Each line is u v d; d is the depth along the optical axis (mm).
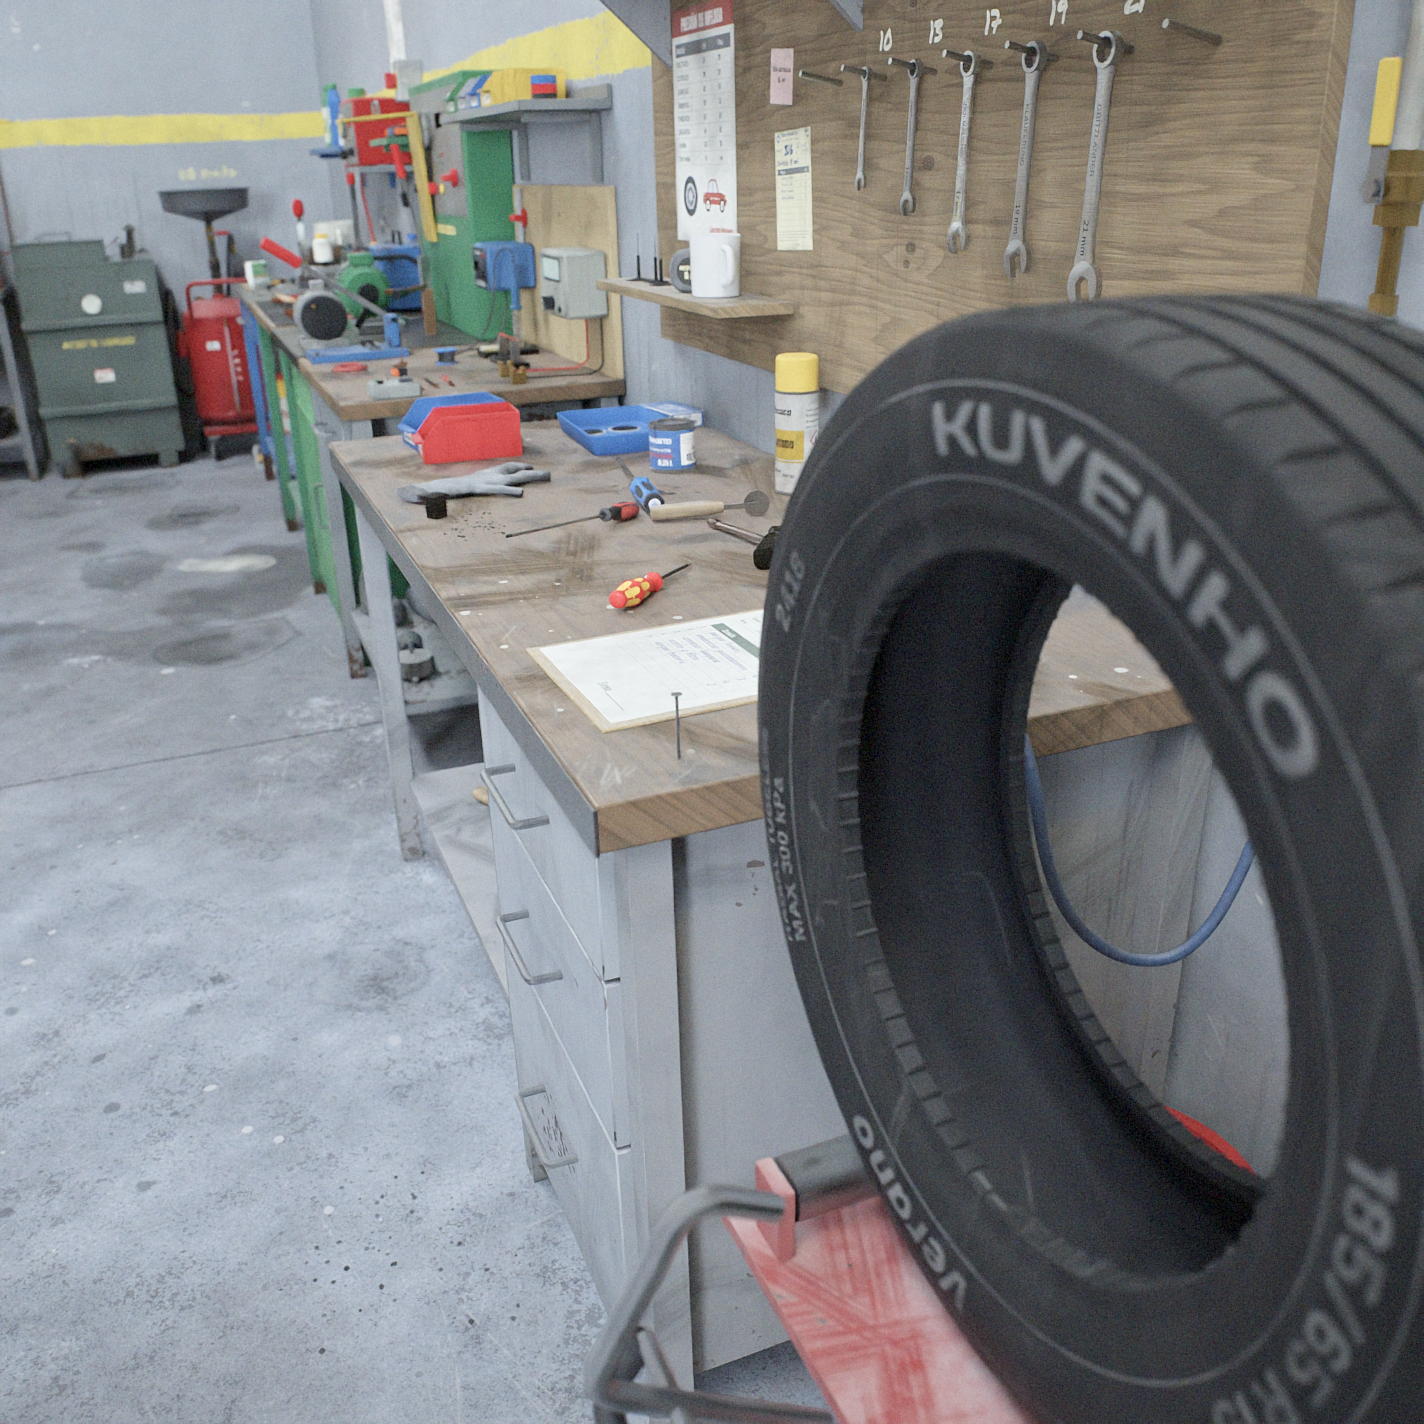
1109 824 1324
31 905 2529
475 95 2905
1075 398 530
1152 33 1202
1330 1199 472
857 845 858
